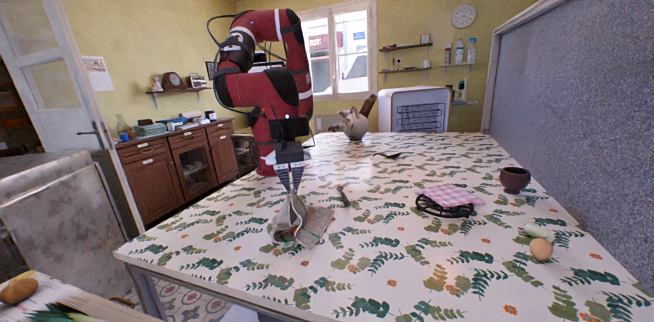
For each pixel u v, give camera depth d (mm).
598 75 649
